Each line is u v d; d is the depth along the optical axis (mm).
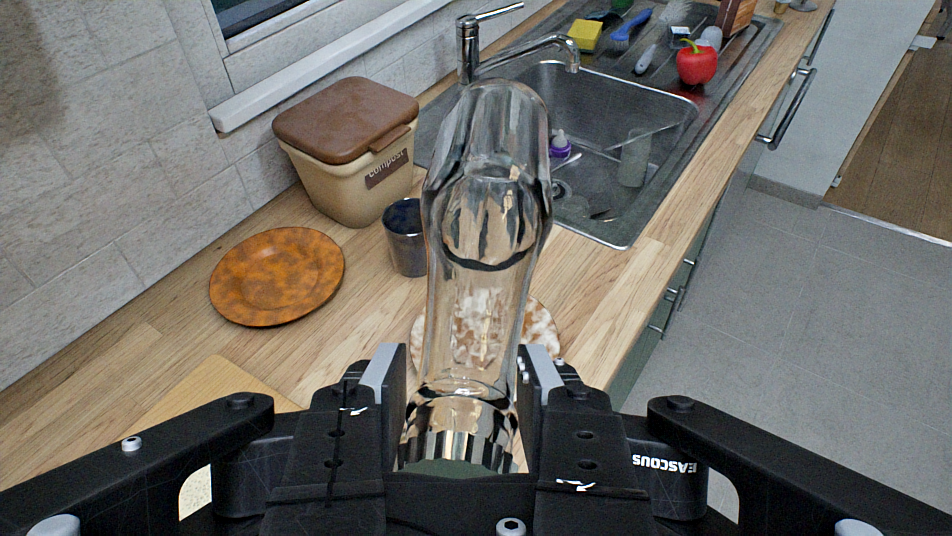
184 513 559
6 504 72
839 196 2274
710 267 2026
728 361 1751
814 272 1995
